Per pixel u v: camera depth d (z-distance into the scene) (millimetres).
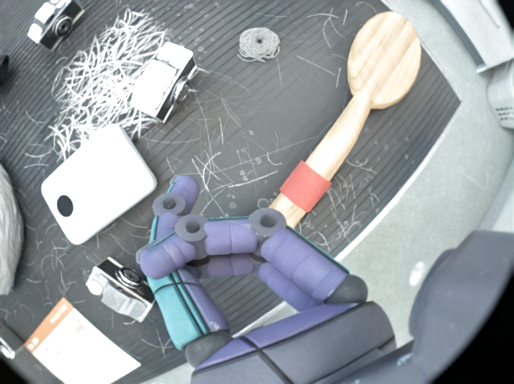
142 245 215
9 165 221
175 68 185
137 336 211
